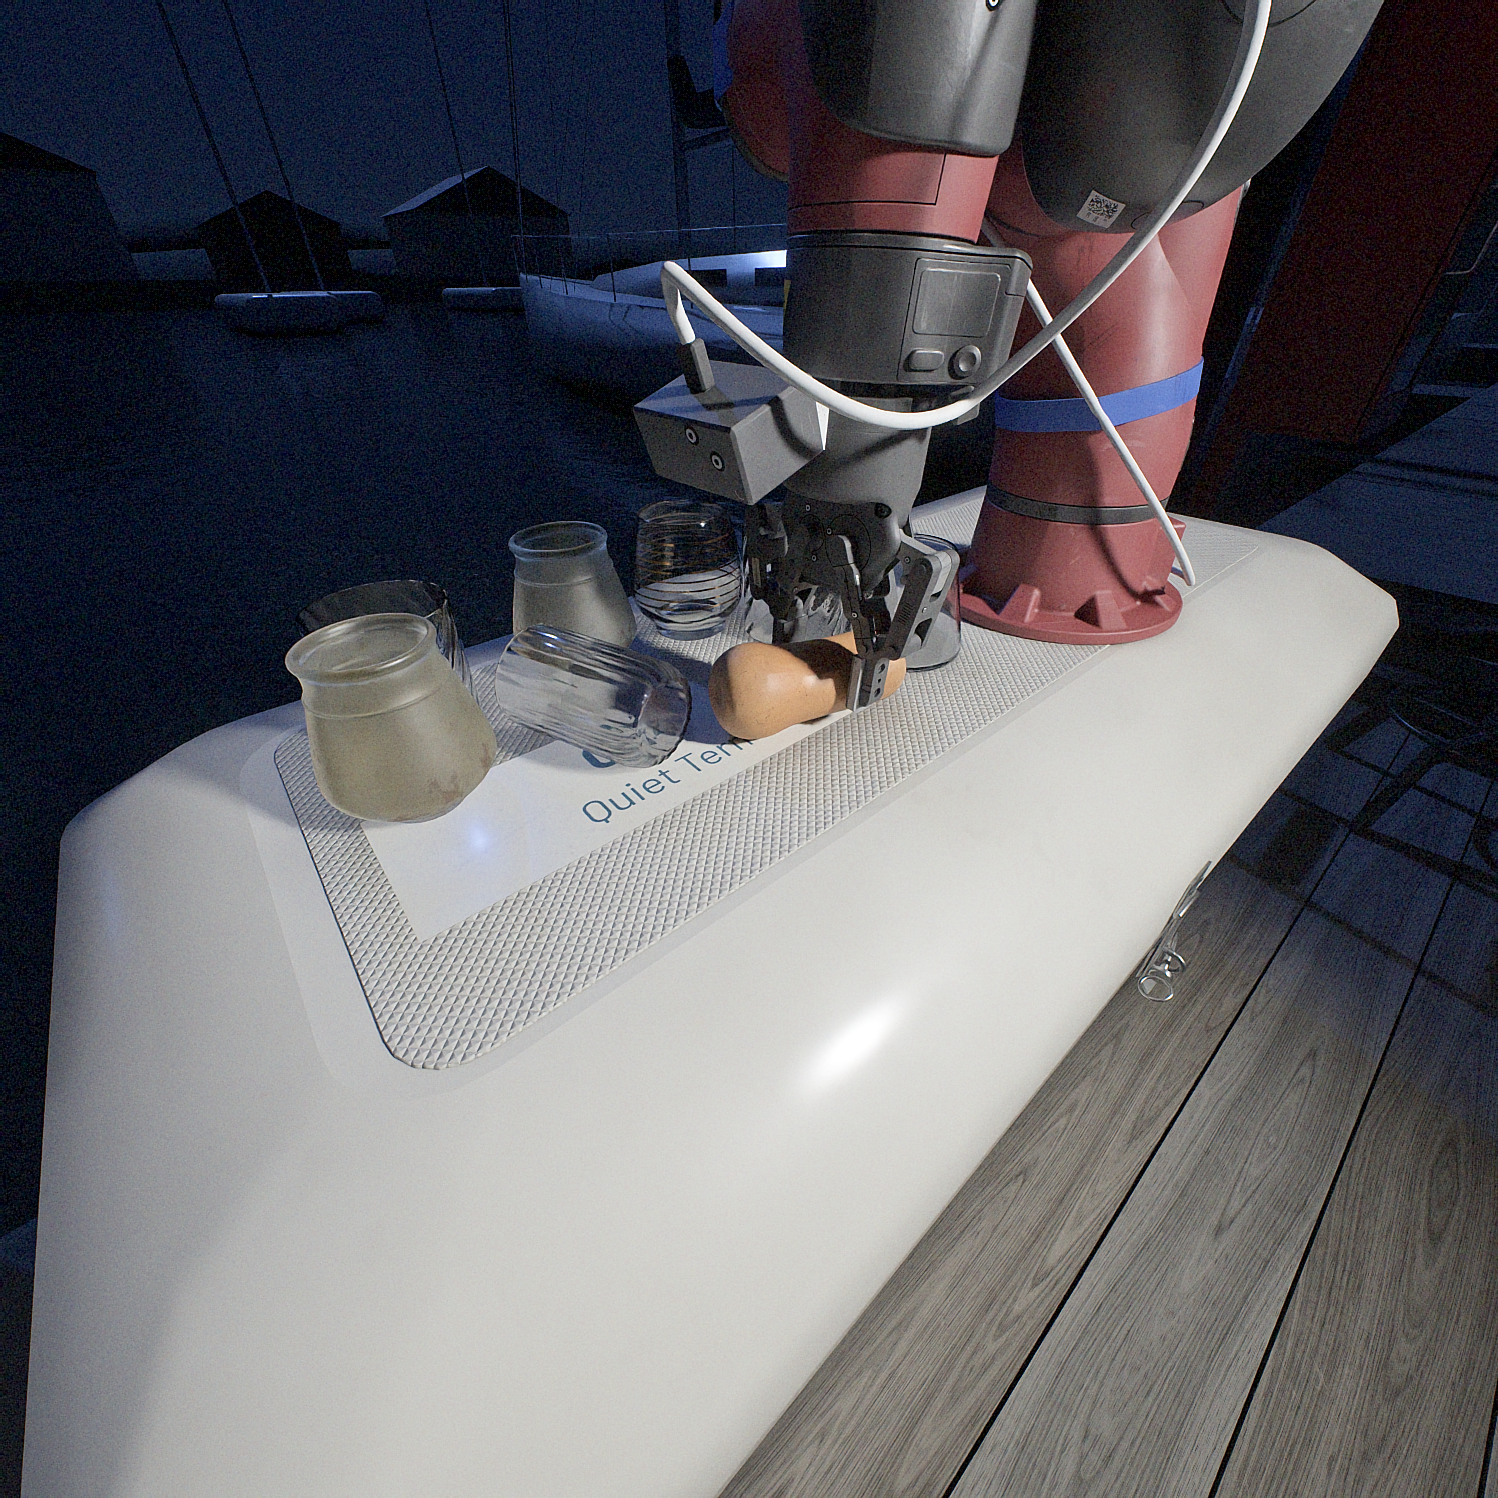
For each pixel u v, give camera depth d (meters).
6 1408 0.400
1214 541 0.673
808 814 0.340
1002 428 0.495
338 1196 0.205
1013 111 0.241
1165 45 0.221
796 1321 0.226
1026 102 0.266
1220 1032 0.881
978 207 0.257
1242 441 1.604
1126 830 0.379
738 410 0.242
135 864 0.334
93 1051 0.276
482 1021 0.247
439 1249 0.195
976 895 0.317
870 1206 0.245
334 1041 0.243
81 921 0.341
